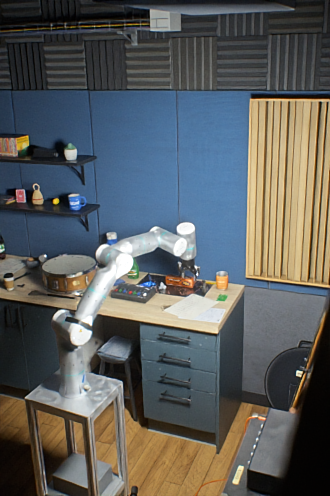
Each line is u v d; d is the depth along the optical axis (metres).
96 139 3.708
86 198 3.887
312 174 3.187
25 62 3.733
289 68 3.116
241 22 3.145
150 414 3.545
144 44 3.379
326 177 3.182
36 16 3.605
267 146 3.288
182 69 3.344
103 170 3.765
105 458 3.439
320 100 3.011
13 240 4.253
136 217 3.788
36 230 4.140
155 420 3.631
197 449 3.496
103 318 4.174
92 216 3.917
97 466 3.021
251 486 2.305
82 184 3.856
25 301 3.575
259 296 3.637
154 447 3.524
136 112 3.540
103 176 3.780
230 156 3.404
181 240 2.941
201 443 3.548
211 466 3.352
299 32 3.051
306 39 3.038
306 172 3.165
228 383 3.497
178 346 3.295
